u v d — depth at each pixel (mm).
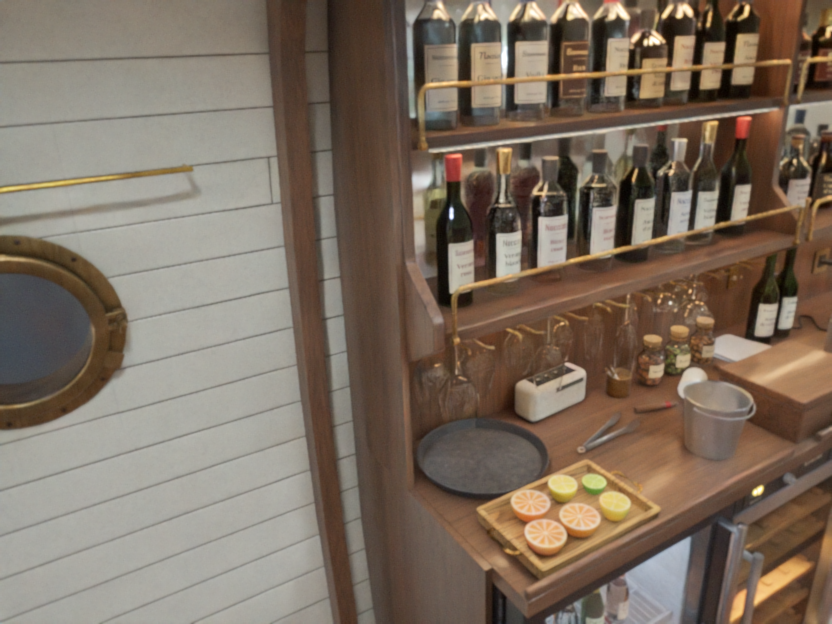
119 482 1364
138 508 1401
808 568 1908
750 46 1601
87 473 1325
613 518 1259
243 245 1337
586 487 1341
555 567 1150
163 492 1420
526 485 1367
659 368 1768
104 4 1042
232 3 1138
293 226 1329
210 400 1416
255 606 1609
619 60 1398
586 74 1291
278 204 1340
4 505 1260
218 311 1357
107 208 1174
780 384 1550
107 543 1386
